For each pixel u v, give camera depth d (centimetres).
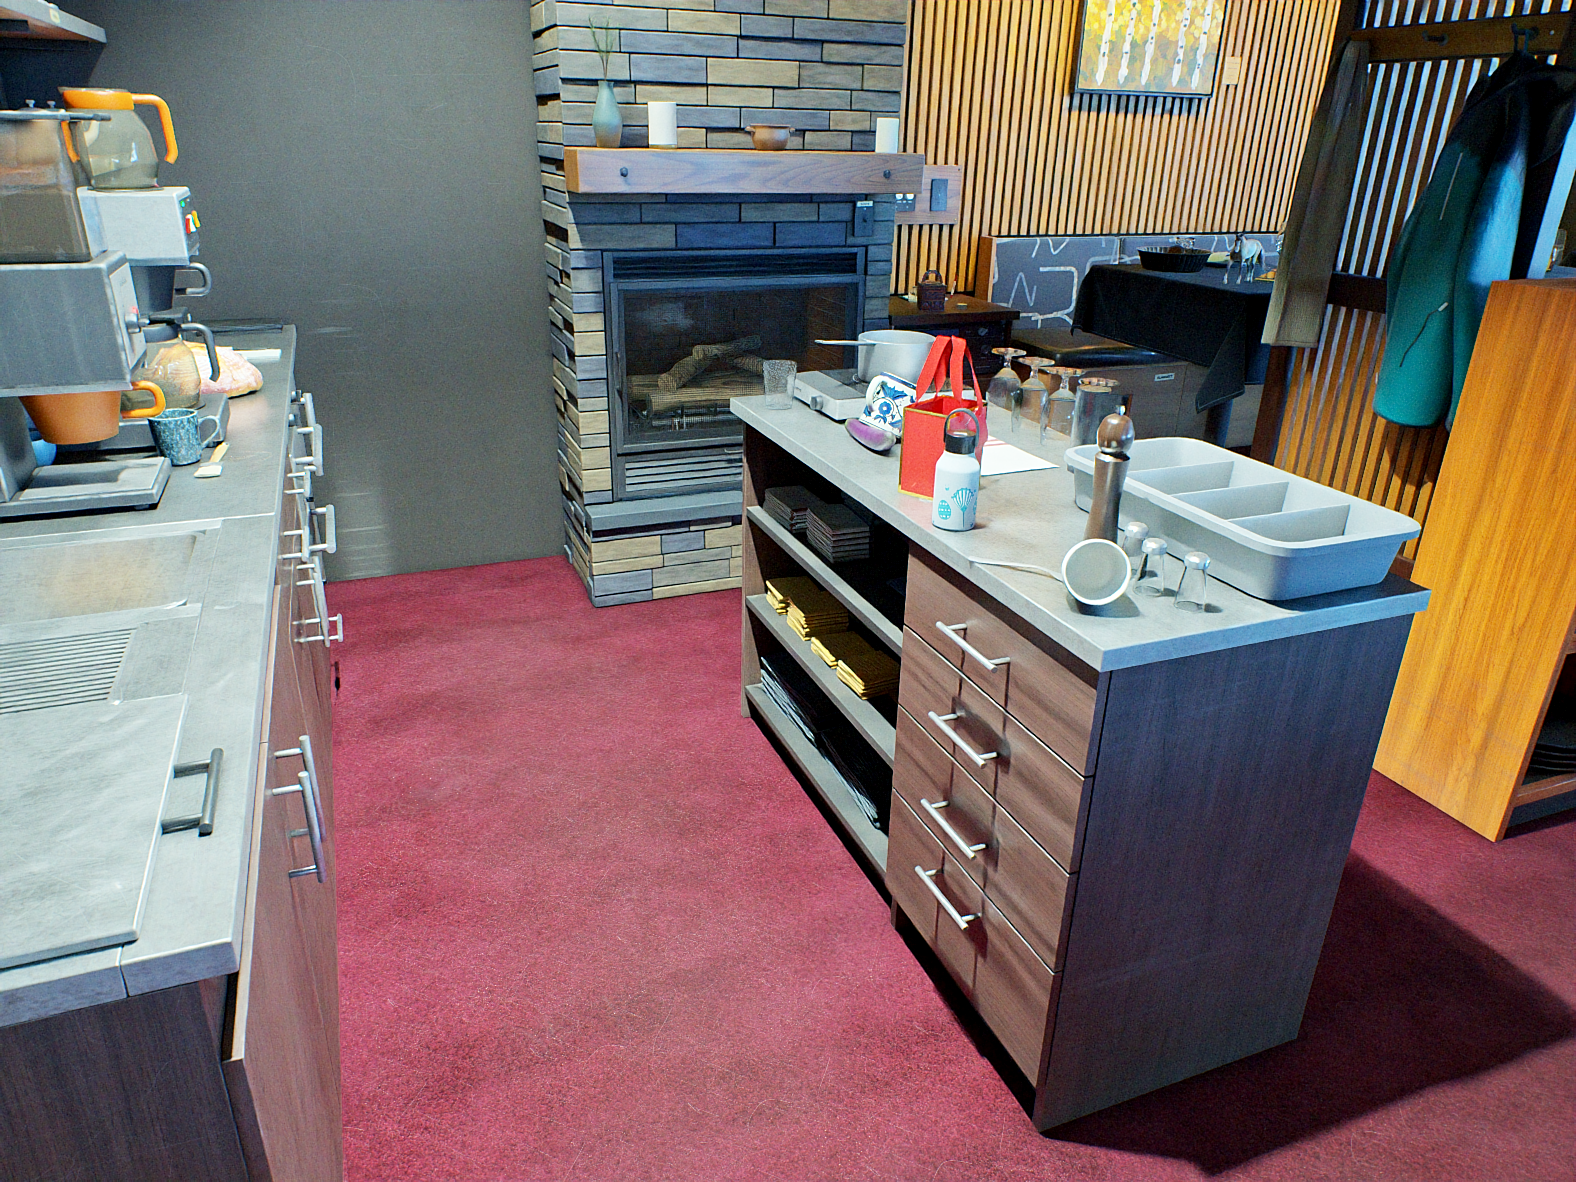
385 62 327.1
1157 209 447.7
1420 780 269.1
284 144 325.3
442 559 391.8
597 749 281.9
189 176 319.3
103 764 107.2
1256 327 315.6
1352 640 159.2
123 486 179.4
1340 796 172.9
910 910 207.5
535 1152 171.2
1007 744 166.2
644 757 278.8
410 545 385.5
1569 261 459.9
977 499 195.1
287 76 319.1
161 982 85.8
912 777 199.1
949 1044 193.3
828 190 330.5
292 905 139.6
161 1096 89.7
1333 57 284.6
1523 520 236.5
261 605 146.0
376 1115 176.9
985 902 179.3
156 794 102.7
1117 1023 173.4
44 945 83.8
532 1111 178.3
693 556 370.5
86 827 97.7
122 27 300.4
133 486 179.5
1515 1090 186.6
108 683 133.9
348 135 330.6
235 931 88.9
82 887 90.1
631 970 208.5
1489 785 252.1
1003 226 423.2
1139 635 143.3
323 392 355.5
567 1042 191.8
